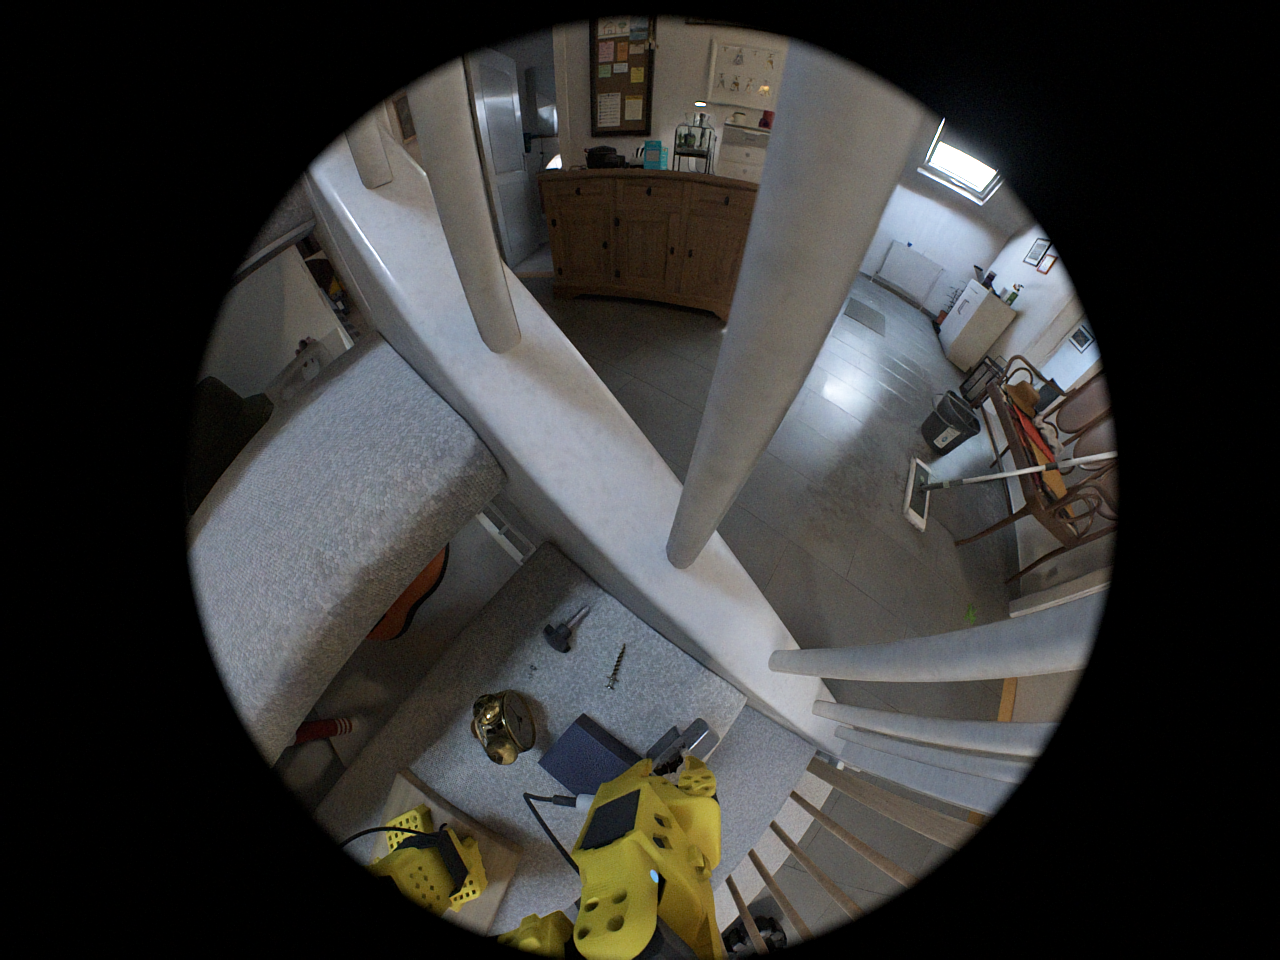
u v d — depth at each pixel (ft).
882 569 2.812
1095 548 1.226
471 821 0.456
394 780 0.452
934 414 3.826
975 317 4.945
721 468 0.222
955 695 1.943
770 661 0.606
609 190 3.565
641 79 2.278
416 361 0.433
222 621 0.177
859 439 3.867
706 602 0.517
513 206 5.933
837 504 3.243
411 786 0.457
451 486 0.423
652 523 0.466
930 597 2.608
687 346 4.741
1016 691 1.722
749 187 3.062
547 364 0.388
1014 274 3.916
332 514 0.322
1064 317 2.147
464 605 1.178
